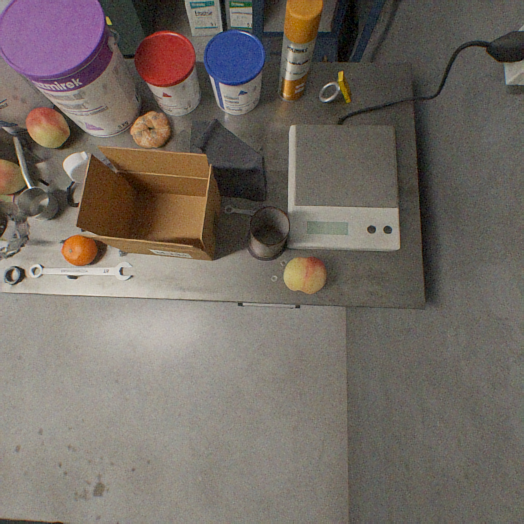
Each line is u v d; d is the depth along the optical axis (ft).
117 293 2.056
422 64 2.647
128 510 4.338
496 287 1.743
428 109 2.526
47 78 1.626
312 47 1.826
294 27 1.674
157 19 5.749
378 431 3.304
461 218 2.066
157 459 4.438
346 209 1.955
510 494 1.601
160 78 1.920
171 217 2.114
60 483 4.432
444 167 2.278
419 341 2.542
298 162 1.987
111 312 4.831
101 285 2.070
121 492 4.381
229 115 2.254
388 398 3.088
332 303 1.992
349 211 1.952
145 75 1.928
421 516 2.421
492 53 1.429
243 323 4.725
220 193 2.141
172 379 4.622
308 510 4.253
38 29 1.662
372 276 2.012
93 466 4.454
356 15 4.643
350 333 4.400
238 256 2.069
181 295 2.038
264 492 4.312
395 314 2.997
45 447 4.523
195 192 2.064
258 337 4.681
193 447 4.448
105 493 4.387
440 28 2.392
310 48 1.817
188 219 2.107
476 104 1.958
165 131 2.168
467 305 1.978
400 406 2.830
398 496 2.808
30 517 4.370
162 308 4.812
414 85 2.776
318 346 4.625
